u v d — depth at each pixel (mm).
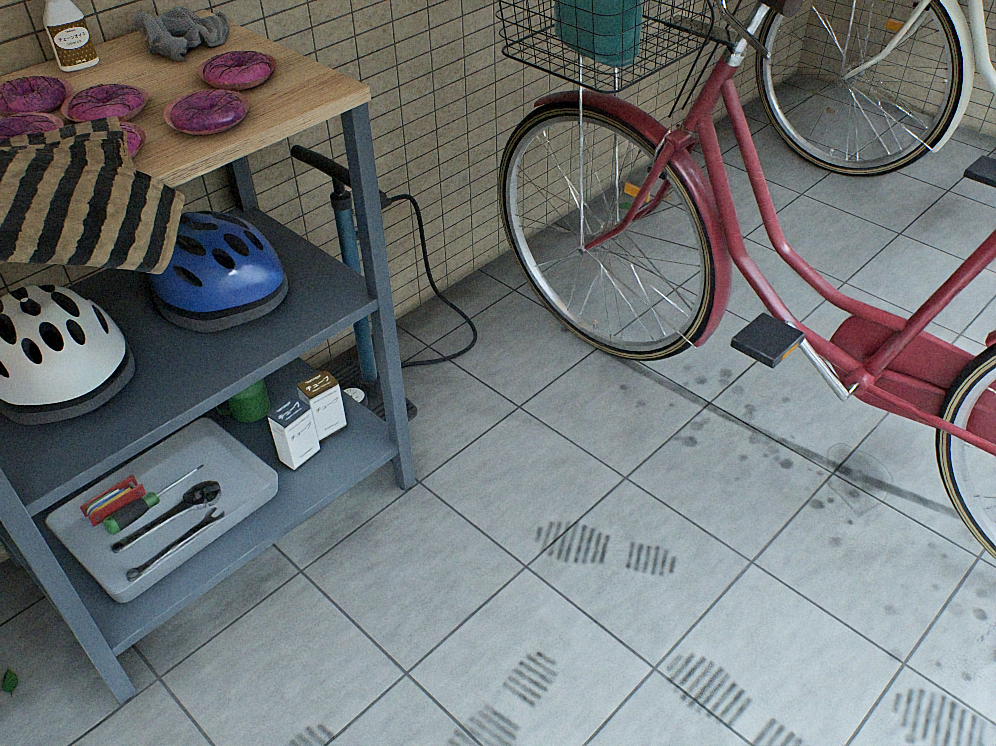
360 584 1659
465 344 2147
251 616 1614
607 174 2605
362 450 1714
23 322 1233
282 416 1610
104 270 1548
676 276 2326
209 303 1379
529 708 1476
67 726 1471
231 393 1338
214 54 1327
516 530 1741
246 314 1396
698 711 1467
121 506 1611
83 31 1272
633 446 1895
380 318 1500
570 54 2222
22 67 1319
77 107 1159
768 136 2853
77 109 1158
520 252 2145
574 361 2095
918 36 2826
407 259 2145
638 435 1918
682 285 2298
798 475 1828
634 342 2032
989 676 1501
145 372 1354
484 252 2354
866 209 2536
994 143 2790
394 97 1871
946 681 1496
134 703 1497
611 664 1531
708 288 1762
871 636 1559
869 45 2950
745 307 2227
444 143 2046
